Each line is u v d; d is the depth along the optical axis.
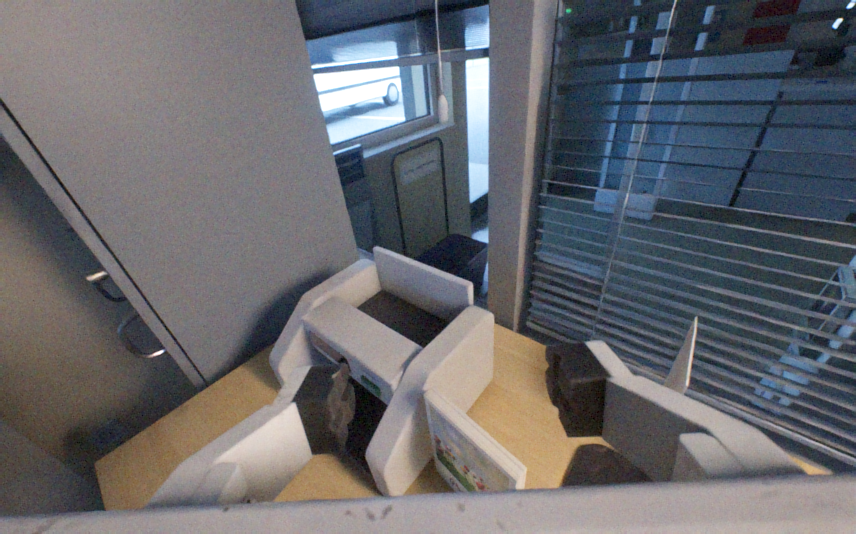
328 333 0.459
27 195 0.830
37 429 0.975
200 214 0.577
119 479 0.472
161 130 0.505
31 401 0.947
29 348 0.912
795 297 1.814
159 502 0.059
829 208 2.332
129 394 1.127
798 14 0.269
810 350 0.669
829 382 0.374
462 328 0.425
